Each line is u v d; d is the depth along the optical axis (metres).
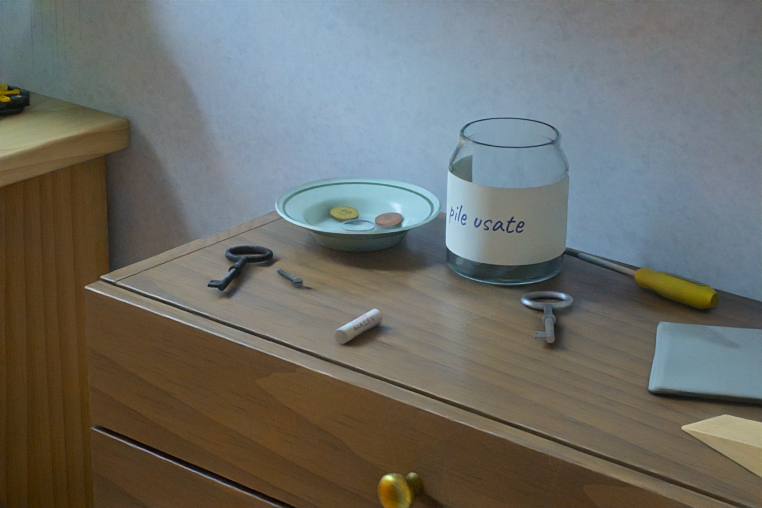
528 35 1.416
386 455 1.203
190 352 1.295
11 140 1.652
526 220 1.336
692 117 1.345
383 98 1.523
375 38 1.511
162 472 1.349
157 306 1.316
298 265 1.387
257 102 1.613
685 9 1.325
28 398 1.878
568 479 1.114
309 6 1.546
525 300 1.318
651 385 1.194
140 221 1.749
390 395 1.189
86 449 1.841
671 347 1.243
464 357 1.239
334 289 1.345
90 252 1.756
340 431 1.224
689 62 1.335
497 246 1.343
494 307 1.318
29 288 1.829
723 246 1.358
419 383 1.201
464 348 1.252
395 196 1.475
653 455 1.113
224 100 1.637
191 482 1.332
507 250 1.343
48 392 1.854
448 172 1.363
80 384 1.819
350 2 1.517
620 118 1.384
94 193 1.734
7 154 1.617
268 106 1.606
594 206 1.420
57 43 1.755
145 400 1.340
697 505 1.061
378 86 1.522
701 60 1.328
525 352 1.248
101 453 1.388
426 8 1.470
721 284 1.368
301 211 1.444
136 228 1.755
